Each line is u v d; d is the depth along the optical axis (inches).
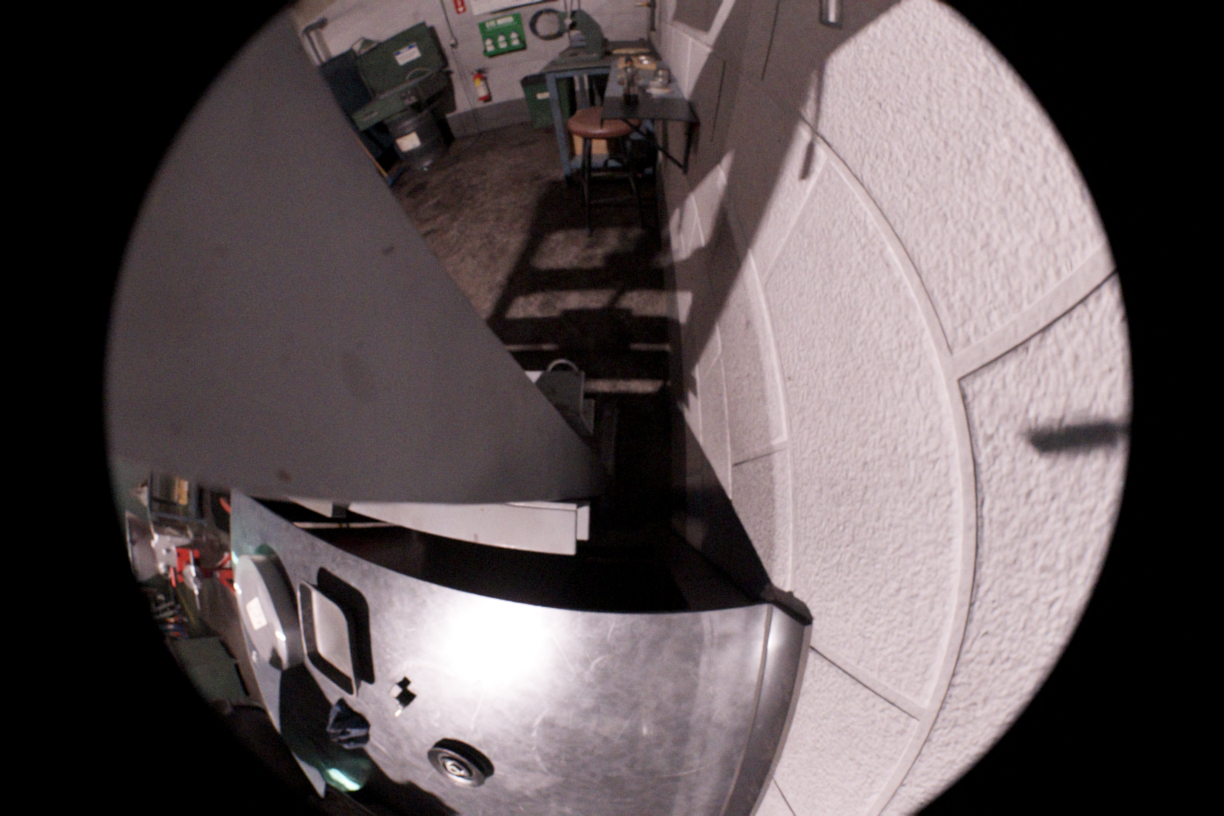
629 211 64.84
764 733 6.40
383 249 2.19
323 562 10.47
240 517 10.82
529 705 8.58
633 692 8.85
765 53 7.07
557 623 10.06
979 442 2.91
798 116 7.26
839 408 7.99
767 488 13.07
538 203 67.63
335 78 33.40
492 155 80.12
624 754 7.47
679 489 38.10
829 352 8.51
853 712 3.55
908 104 2.52
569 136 58.48
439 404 3.46
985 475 2.65
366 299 2.09
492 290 58.68
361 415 2.12
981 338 2.87
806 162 7.79
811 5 2.79
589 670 9.29
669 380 50.97
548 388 11.70
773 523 11.99
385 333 2.41
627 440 47.95
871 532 5.83
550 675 9.20
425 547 27.49
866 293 6.36
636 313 55.22
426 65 51.17
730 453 19.31
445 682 8.77
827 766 2.85
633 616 10.11
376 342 2.29
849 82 3.89
